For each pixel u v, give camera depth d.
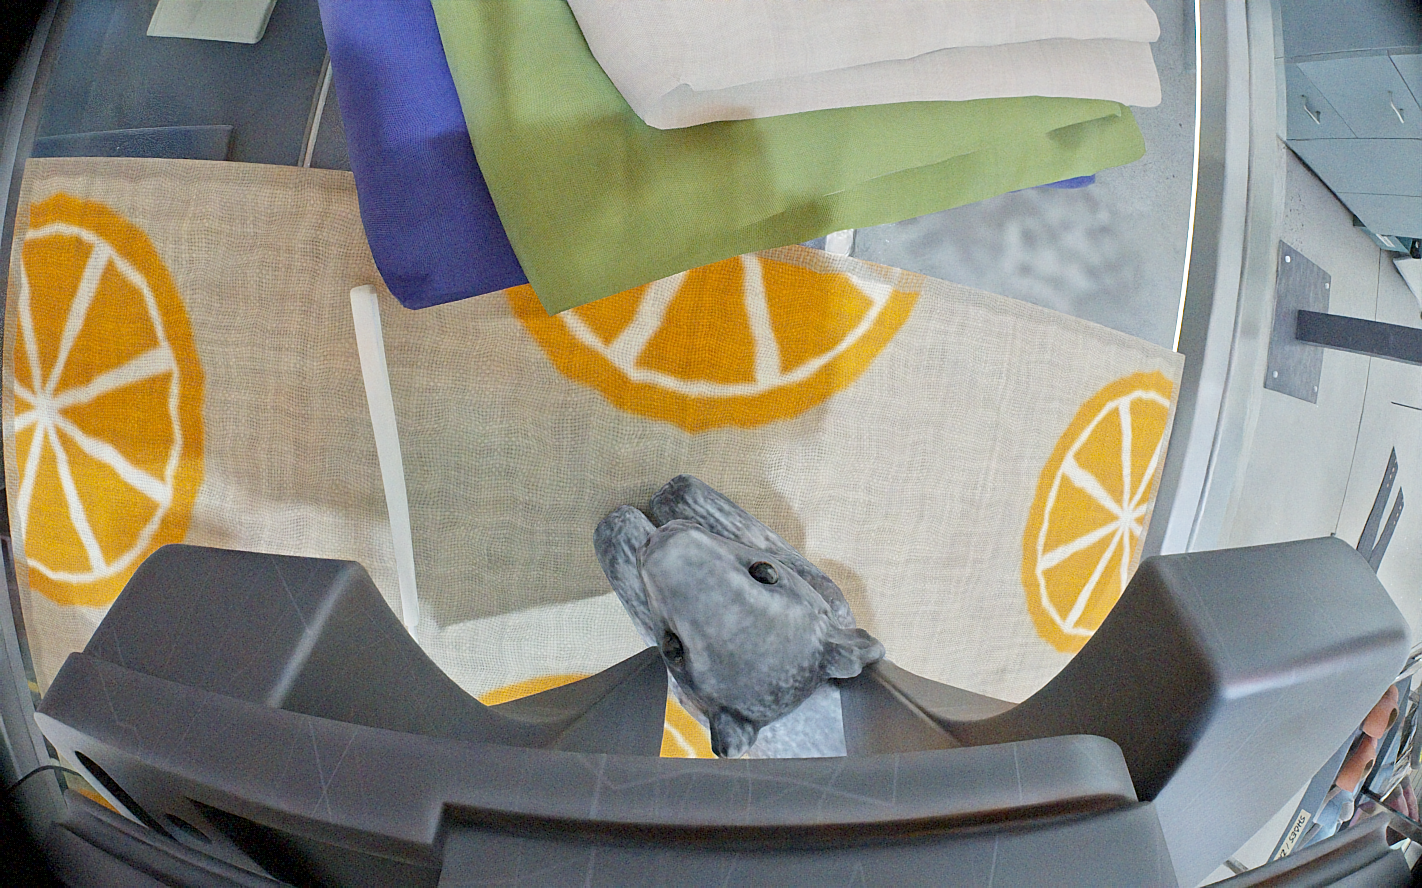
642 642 0.176
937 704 0.084
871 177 0.143
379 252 0.123
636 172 0.125
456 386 0.149
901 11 0.128
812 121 0.140
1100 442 0.216
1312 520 2.093
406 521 0.138
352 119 0.116
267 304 0.131
